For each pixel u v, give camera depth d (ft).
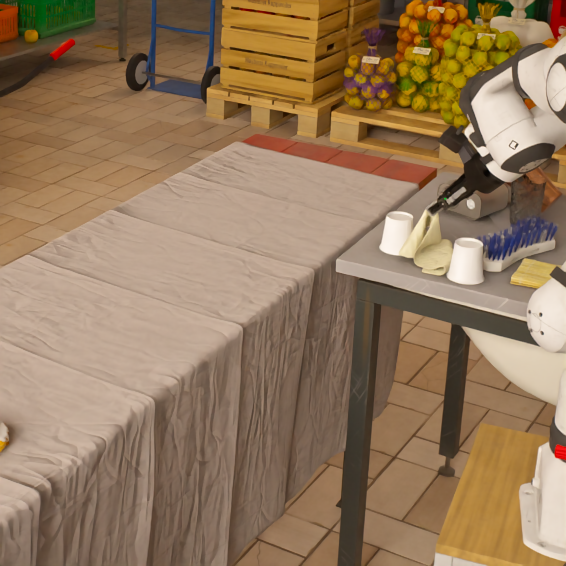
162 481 6.534
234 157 10.011
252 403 7.454
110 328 7.067
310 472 8.552
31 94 20.805
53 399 6.294
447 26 19.095
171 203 8.989
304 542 9.386
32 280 7.654
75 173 17.143
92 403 6.266
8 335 6.948
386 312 9.395
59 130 18.959
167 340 6.947
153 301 7.421
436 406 11.376
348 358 8.779
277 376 7.687
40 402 6.262
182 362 6.681
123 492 6.186
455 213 8.698
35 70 16.391
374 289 7.899
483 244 7.771
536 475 6.405
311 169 9.792
